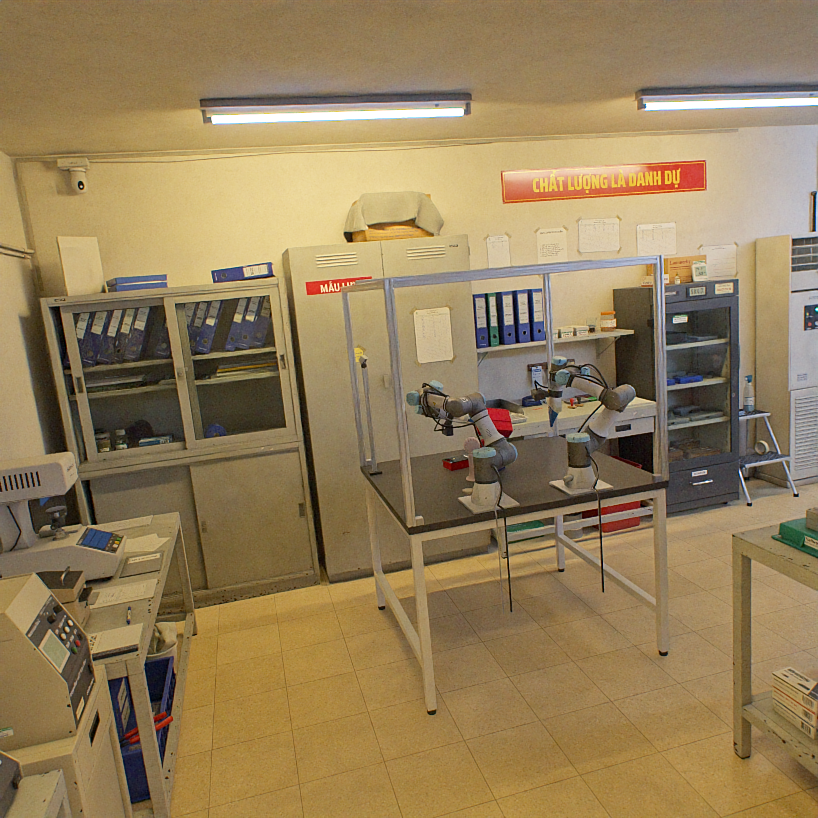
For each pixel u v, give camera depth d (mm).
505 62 2691
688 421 4307
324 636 3223
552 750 2305
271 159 3778
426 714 2563
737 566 2072
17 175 3473
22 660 1513
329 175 3871
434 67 2670
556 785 2146
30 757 1507
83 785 1561
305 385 3570
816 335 4519
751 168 4573
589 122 3920
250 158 3749
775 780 2082
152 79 2503
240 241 3802
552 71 2869
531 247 4253
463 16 2186
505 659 2884
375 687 2769
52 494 2417
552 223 4265
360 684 2800
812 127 4647
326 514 3707
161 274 3722
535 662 2840
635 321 4231
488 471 2517
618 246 4405
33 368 3364
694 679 2623
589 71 2919
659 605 2760
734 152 4521
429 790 2176
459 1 2067
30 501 2636
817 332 4517
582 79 3030
